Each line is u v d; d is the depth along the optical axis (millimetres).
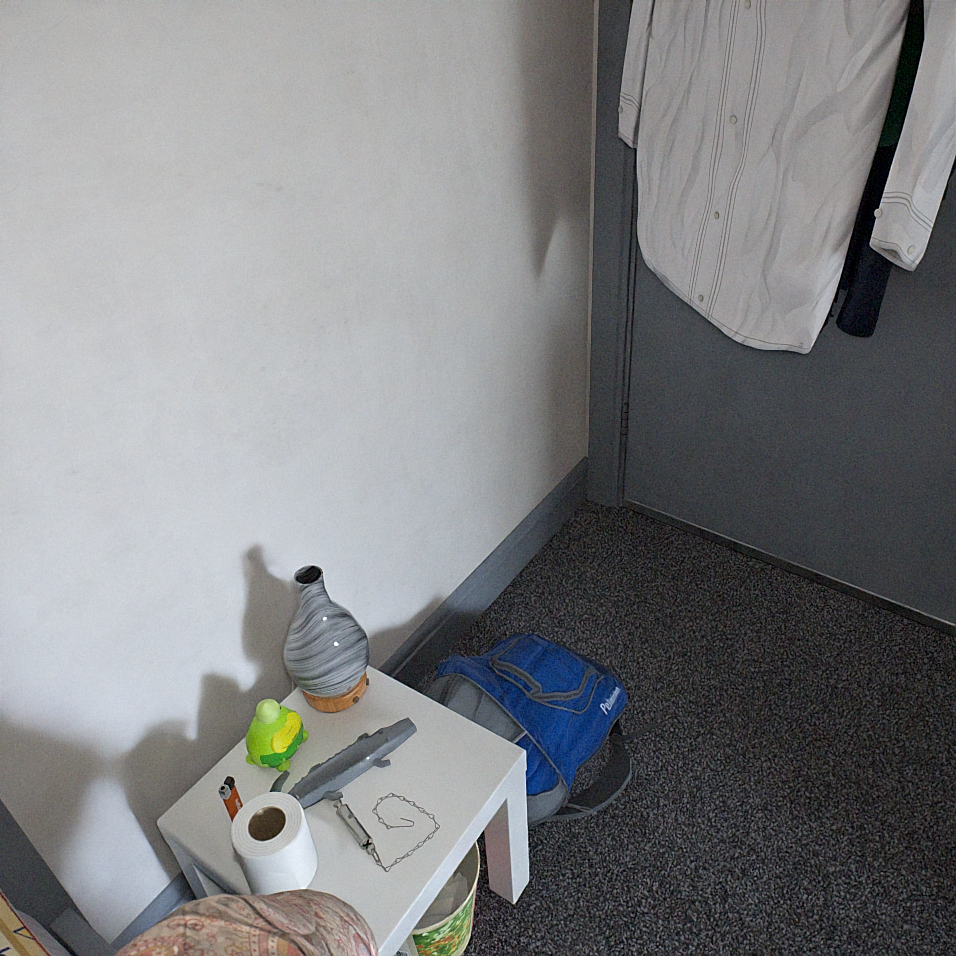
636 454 1973
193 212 922
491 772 1095
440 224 1301
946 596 1656
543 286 1636
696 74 1190
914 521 1616
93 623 977
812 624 1740
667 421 1866
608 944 1244
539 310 1652
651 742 1532
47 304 816
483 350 1521
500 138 1366
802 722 1546
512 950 1249
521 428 1741
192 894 1262
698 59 1178
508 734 1327
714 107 1182
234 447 1080
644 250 1425
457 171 1297
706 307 1327
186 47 856
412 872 989
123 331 894
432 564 1601
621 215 1650
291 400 1142
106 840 1100
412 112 1170
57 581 919
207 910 568
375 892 971
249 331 1042
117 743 1065
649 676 1653
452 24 1185
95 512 934
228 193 954
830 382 1577
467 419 1547
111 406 910
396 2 1082
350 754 1110
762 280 1220
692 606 1801
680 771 1480
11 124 739
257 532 1164
